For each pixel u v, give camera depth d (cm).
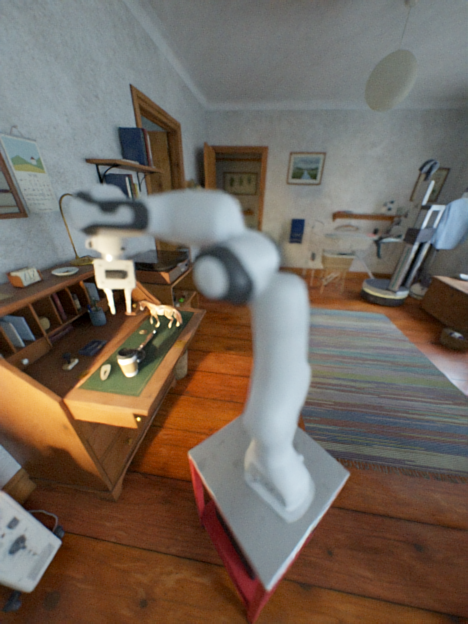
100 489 106.7
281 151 343.5
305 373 54.3
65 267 106.9
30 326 91.8
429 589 88.8
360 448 137.6
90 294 123.9
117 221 45.1
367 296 331.7
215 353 216.2
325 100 304.3
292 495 57.6
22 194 97.2
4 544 68.4
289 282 37.7
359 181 349.2
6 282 92.2
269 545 53.6
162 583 88.1
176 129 237.9
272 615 82.1
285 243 412.3
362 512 110.4
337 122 317.8
